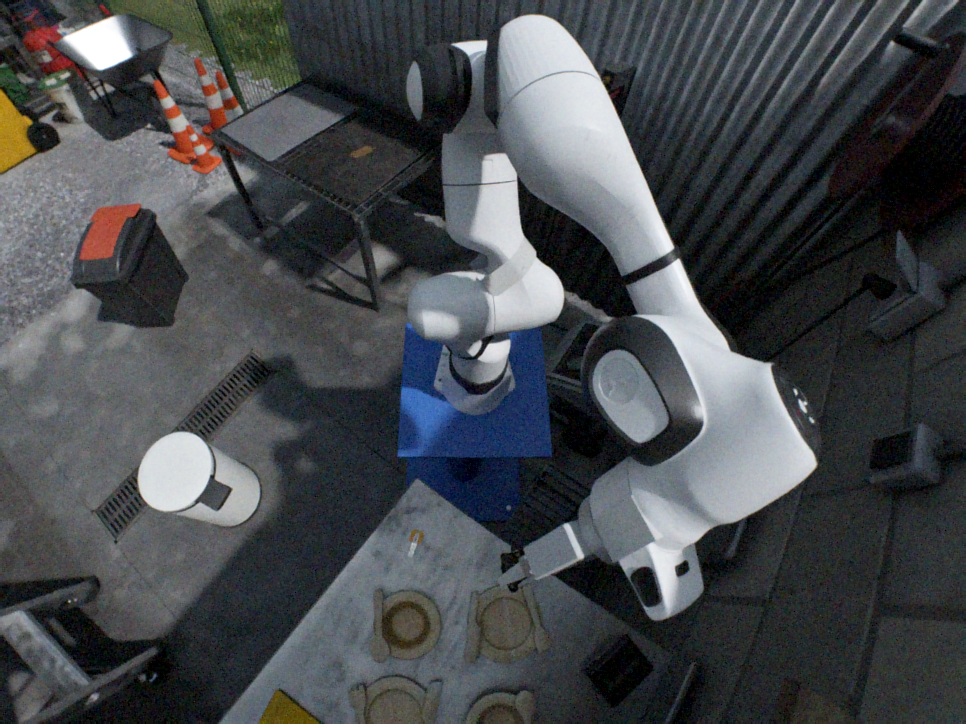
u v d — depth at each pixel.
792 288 1.307
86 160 2.512
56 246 2.139
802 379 0.917
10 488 1.486
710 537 0.901
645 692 0.631
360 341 1.928
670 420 0.267
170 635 1.306
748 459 0.241
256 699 0.596
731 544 0.730
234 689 1.247
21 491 1.485
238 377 1.810
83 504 1.489
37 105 2.713
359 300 2.032
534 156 0.343
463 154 0.541
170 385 1.767
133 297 1.643
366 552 0.726
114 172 2.454
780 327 1.234
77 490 1.512
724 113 1.038
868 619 0.414
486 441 0.929
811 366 0.907
